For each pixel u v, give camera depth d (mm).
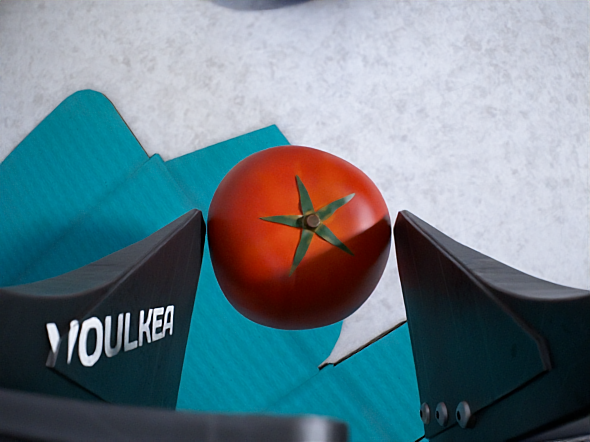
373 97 246
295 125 250
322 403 250
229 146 250
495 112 241
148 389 99
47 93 261
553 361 57
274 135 248
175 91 254
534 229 242
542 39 238
